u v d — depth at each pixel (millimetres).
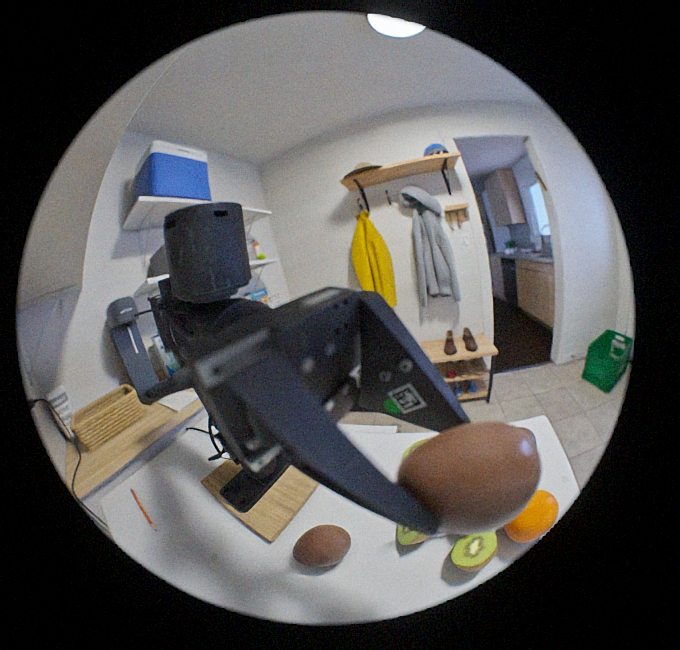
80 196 147
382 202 1434
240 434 77
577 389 766
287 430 51
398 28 262
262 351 76
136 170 599
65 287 368
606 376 536
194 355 64
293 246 1831
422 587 77
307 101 925
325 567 135
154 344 756
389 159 1291
